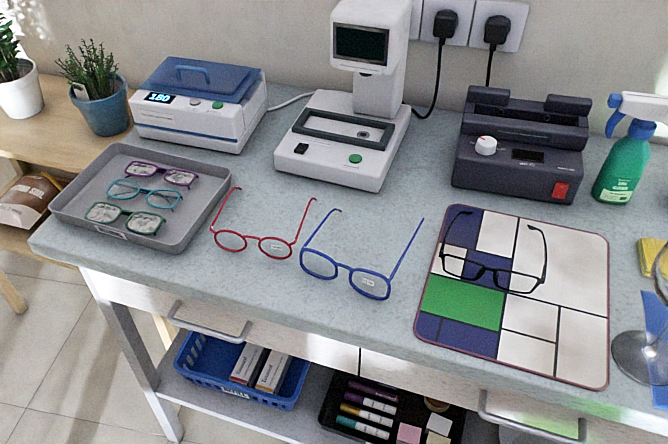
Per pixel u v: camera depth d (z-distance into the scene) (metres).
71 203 0.928
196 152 1.016
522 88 0.992
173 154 1.015
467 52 0.982
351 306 0.756
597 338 0.700
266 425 1.221
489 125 0.871
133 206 0.916
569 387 0.658
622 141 0.810
